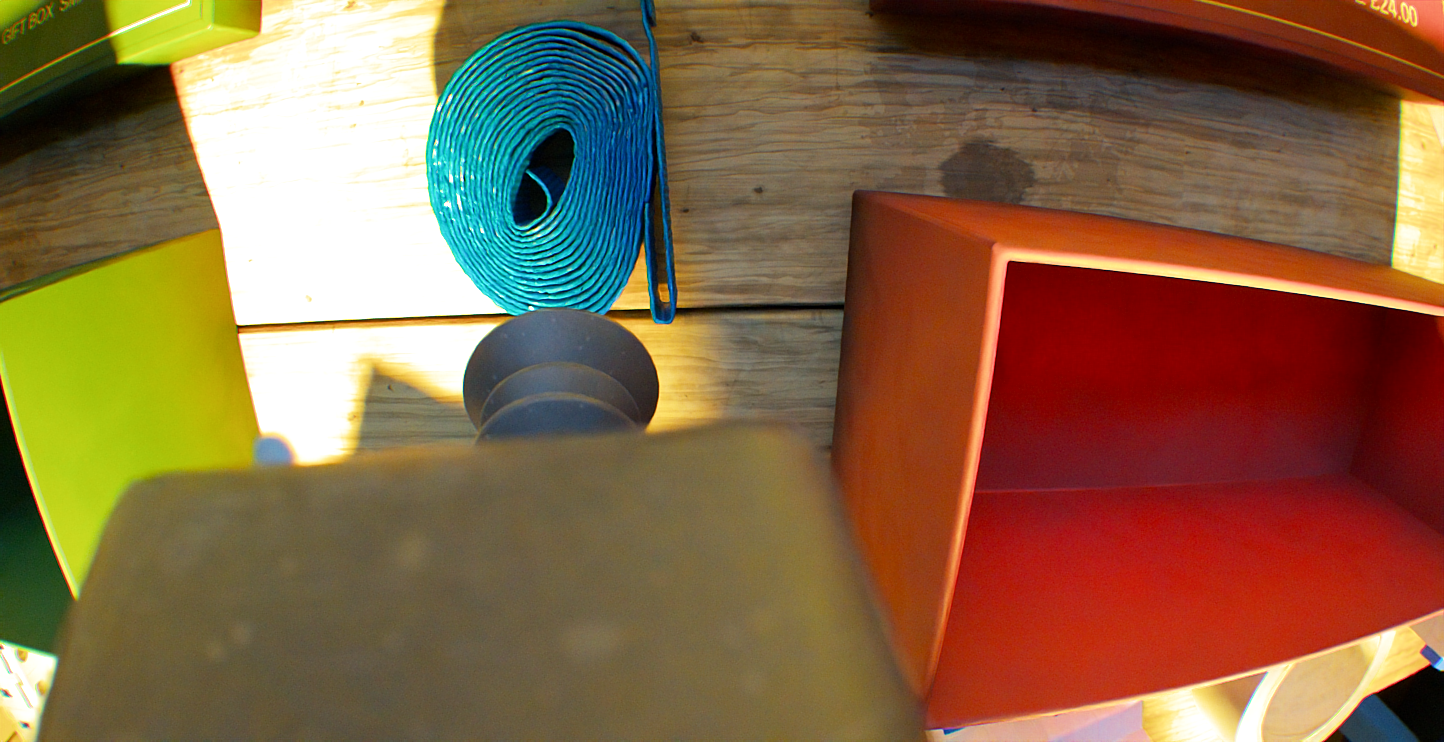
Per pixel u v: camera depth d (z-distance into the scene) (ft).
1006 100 0.721
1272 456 0.863
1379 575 0.611
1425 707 3.613
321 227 0.704
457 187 0.618
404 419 0.773
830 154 0.727
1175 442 0.840
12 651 0.549
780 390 0.794
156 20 0.518
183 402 0.607
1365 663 0.870
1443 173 0.775
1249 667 0.501
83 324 0.452
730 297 0.762
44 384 0.397
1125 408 0.819
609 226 0.640
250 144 0.668
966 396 0.416
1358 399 0.854
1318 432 0.861
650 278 0.656
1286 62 0.680
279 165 0.679
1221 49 0.687
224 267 0.696
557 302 0.656
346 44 0.650
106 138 0.635
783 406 0.800
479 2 0.654
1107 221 0.658
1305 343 0.818
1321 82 0.728
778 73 0.700
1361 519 0.744
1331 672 0.940
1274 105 0.736
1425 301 0.417
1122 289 0.776
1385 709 2.501
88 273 0.459
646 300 0.756
